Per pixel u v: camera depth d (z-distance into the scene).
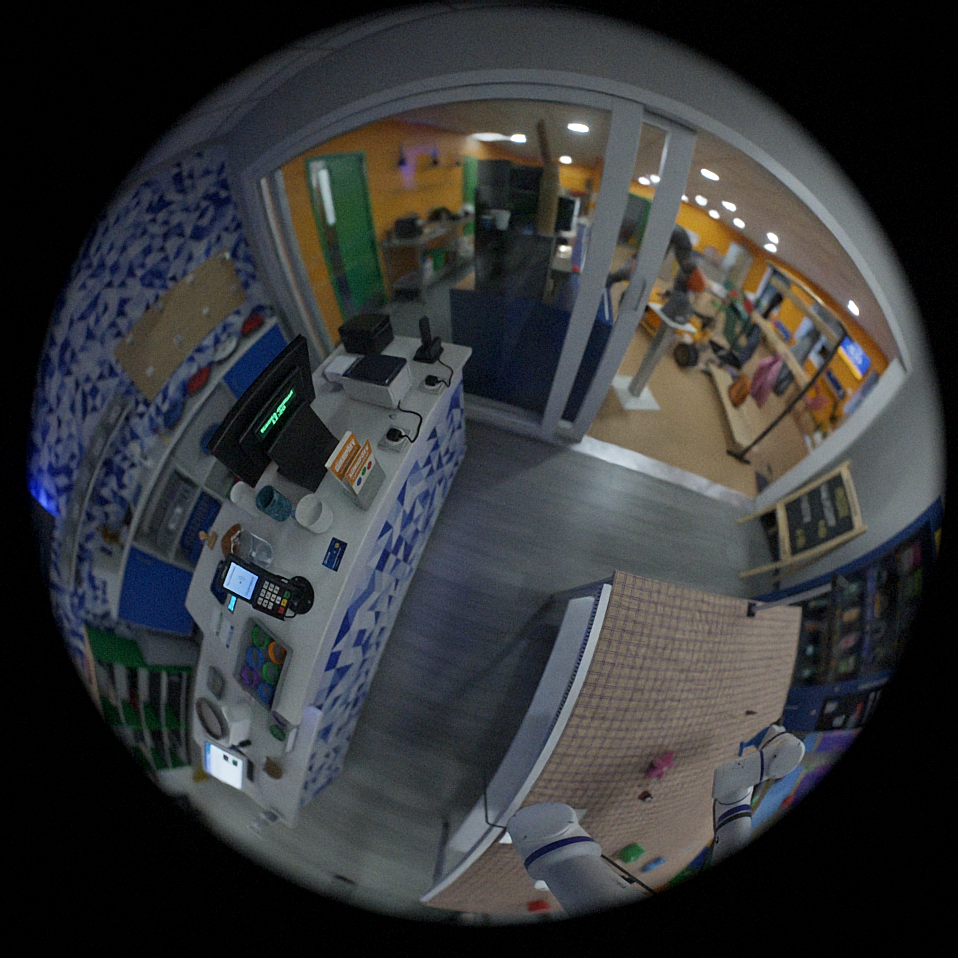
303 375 0.632
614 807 0.249
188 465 1.107
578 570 1.464
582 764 0.387
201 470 1.142
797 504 1.001
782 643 0.453
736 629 0.554
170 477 0.928
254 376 1.356
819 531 0.728
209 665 0.424
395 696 1.043
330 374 0.915
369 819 0.433
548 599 1.378
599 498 1.709
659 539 1.552
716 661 0.508
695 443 1.997
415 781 0.718
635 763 0.355
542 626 1.297
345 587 0.589
